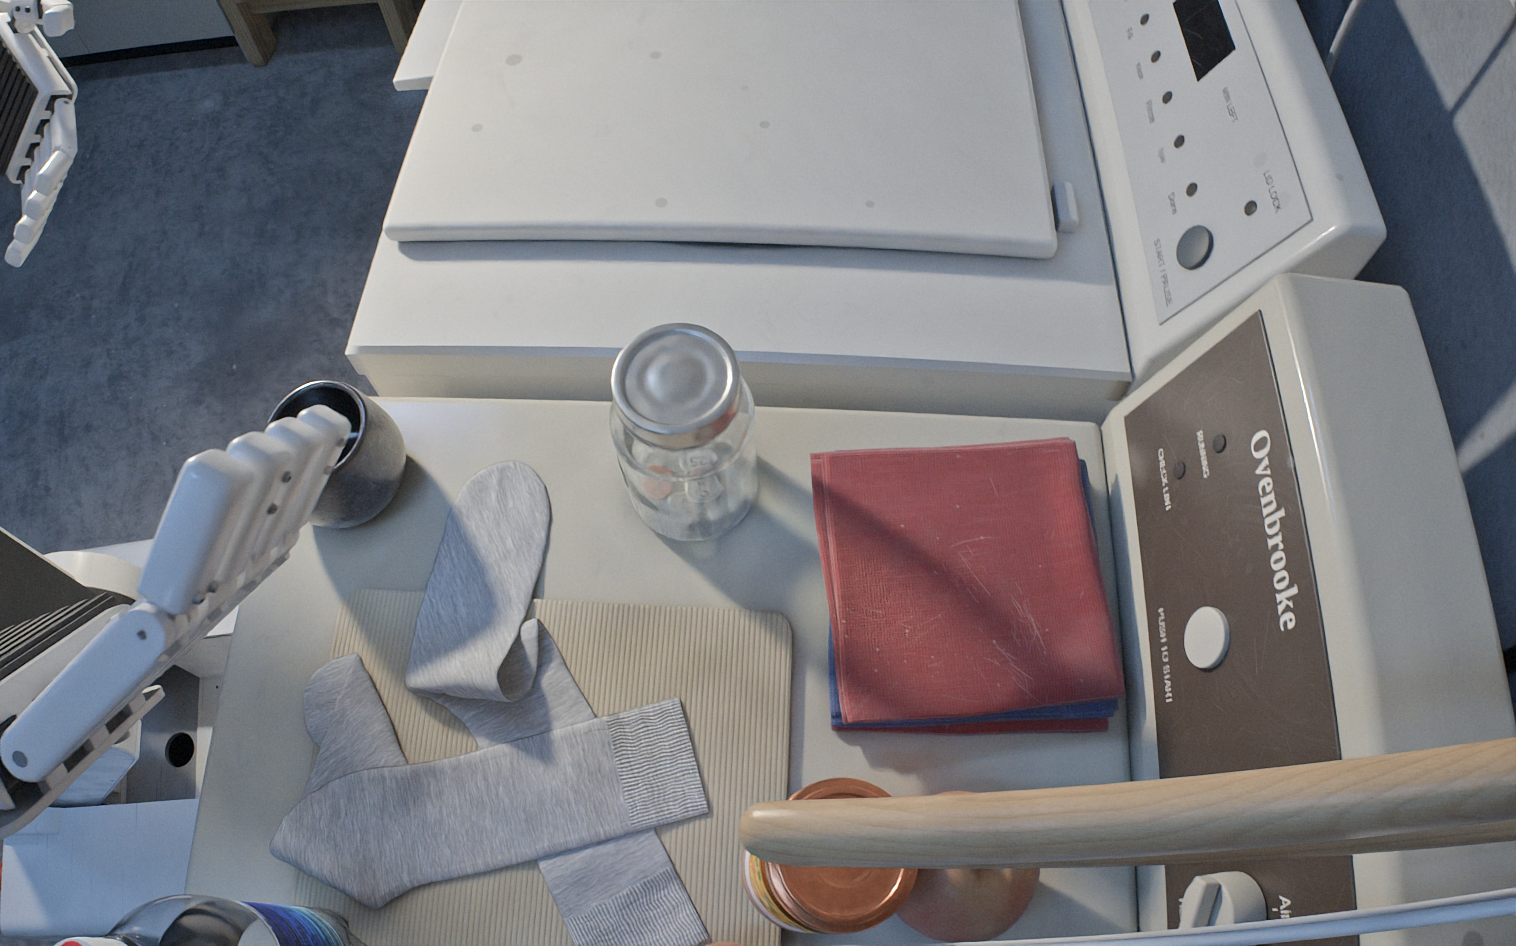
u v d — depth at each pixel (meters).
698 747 0.528
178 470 1.616
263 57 2.045
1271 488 0.451
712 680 0.544
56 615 0.221
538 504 0.590
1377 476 0.416
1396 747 0.364
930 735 0.537
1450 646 0.382
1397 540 0.403
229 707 0.535
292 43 2.098
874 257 0.673
